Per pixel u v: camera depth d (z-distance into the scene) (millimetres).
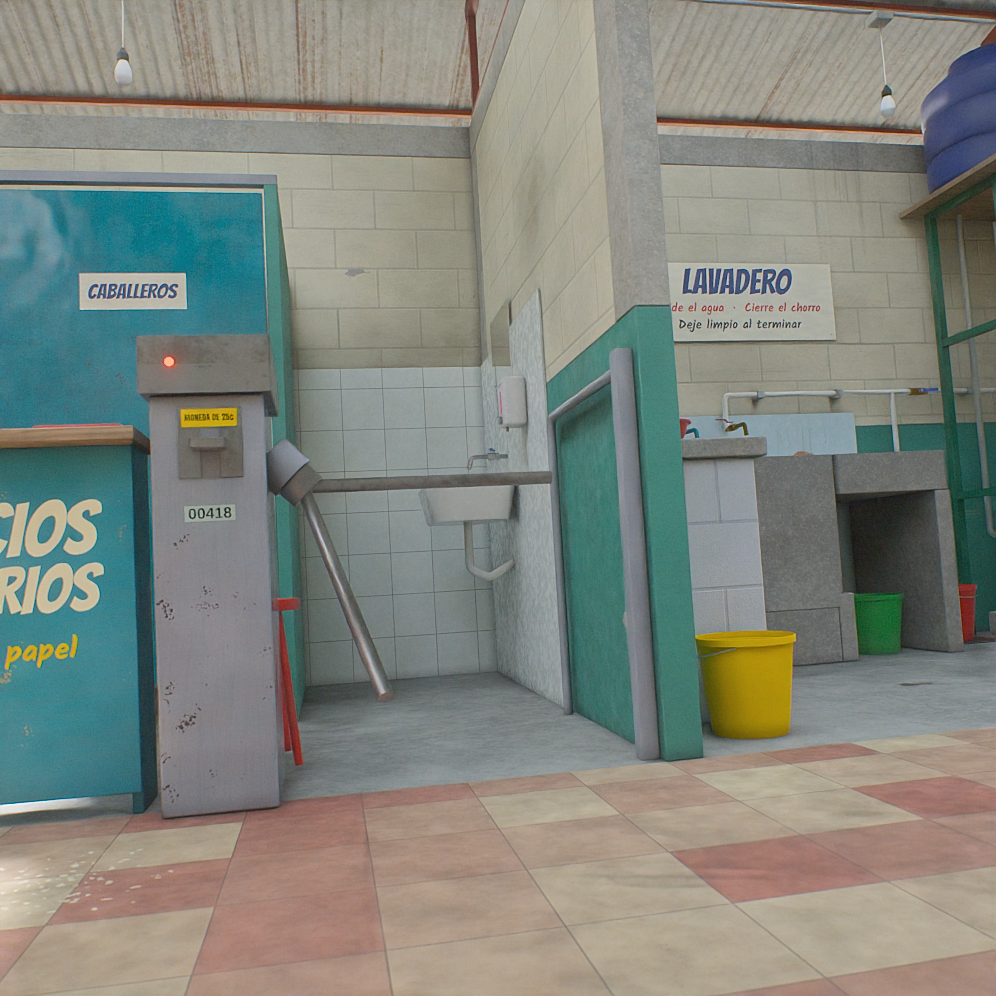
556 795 1961
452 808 1903
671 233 4738
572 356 2893
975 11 5069
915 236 5009
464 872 1496
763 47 5212
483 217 4288
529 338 3415
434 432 4406
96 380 3133
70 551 2002
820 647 3920
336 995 1079
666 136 4780
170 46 4767
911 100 5750
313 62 4974
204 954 1219
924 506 4162
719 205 4802
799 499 3960
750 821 1686
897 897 1277
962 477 4935
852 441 4808
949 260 5036
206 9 4582
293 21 4721
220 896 1443
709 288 4735
